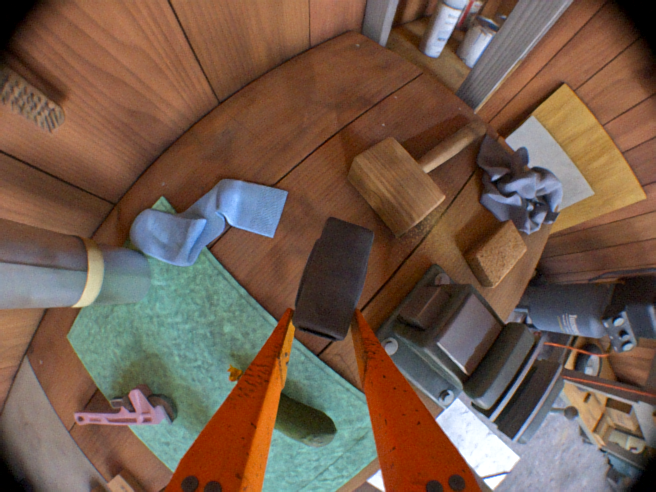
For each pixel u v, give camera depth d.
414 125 0.338
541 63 0.471
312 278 0.121
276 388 0.084
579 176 0.612
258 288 0.286
